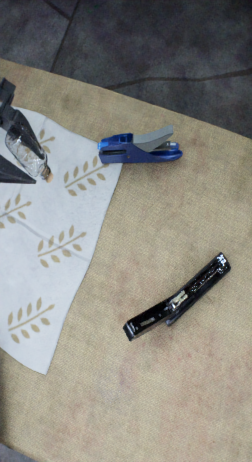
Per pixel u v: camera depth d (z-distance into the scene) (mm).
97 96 1113
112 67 2136
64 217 1016
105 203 1024
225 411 884
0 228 1010
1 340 933
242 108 2060
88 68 2137
